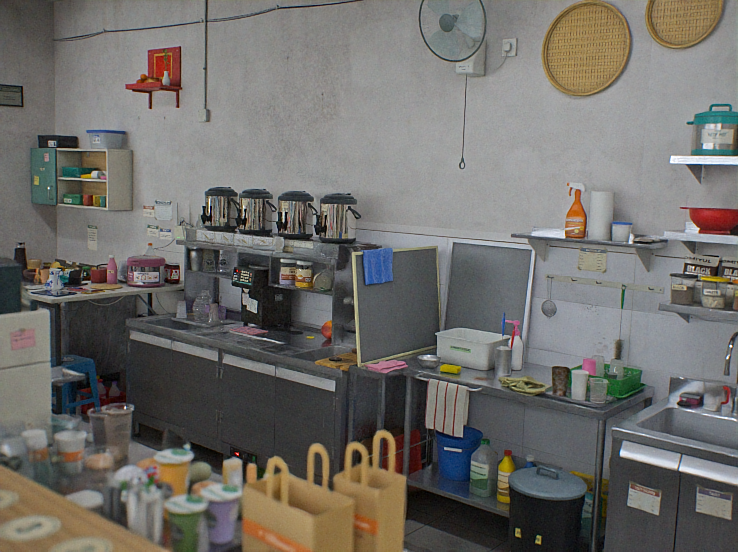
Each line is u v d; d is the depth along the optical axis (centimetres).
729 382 371.9
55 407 543.2
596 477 351.8
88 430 277.0
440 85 459.4
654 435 325.4
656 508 325.7
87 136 688.7
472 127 448.1
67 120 706.5
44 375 250.3
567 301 420.1
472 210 452.2
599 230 388.0
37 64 700.9
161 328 509.7
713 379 376.3
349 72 500.9
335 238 479.8
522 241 433.7
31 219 711.5
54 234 729.8
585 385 359.9
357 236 506.8
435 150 464.8
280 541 173.9
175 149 614.8
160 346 511.7
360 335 412.3
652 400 395.4
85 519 166.2
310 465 183.8
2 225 691.9
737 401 359.0
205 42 581.8
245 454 466.4
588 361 382.5
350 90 501.5
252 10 550.8
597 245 407.2
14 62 685.1
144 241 648.6
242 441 468.6
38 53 700.5
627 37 386.2
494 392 379.8
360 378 427.5
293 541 171.0
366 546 185.0
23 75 692.3
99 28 665.7
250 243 523.0
